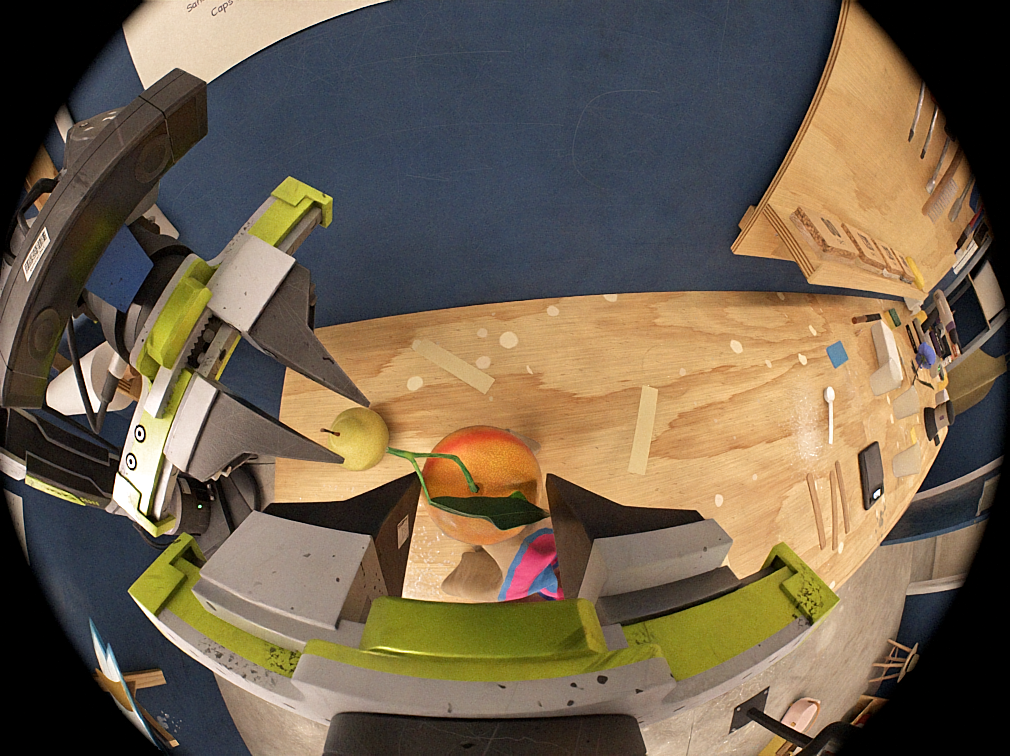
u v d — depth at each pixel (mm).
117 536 502
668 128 214
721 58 129
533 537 271
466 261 379
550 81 181
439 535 335
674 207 309
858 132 105
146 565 620
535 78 178
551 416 392
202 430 83
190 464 77
